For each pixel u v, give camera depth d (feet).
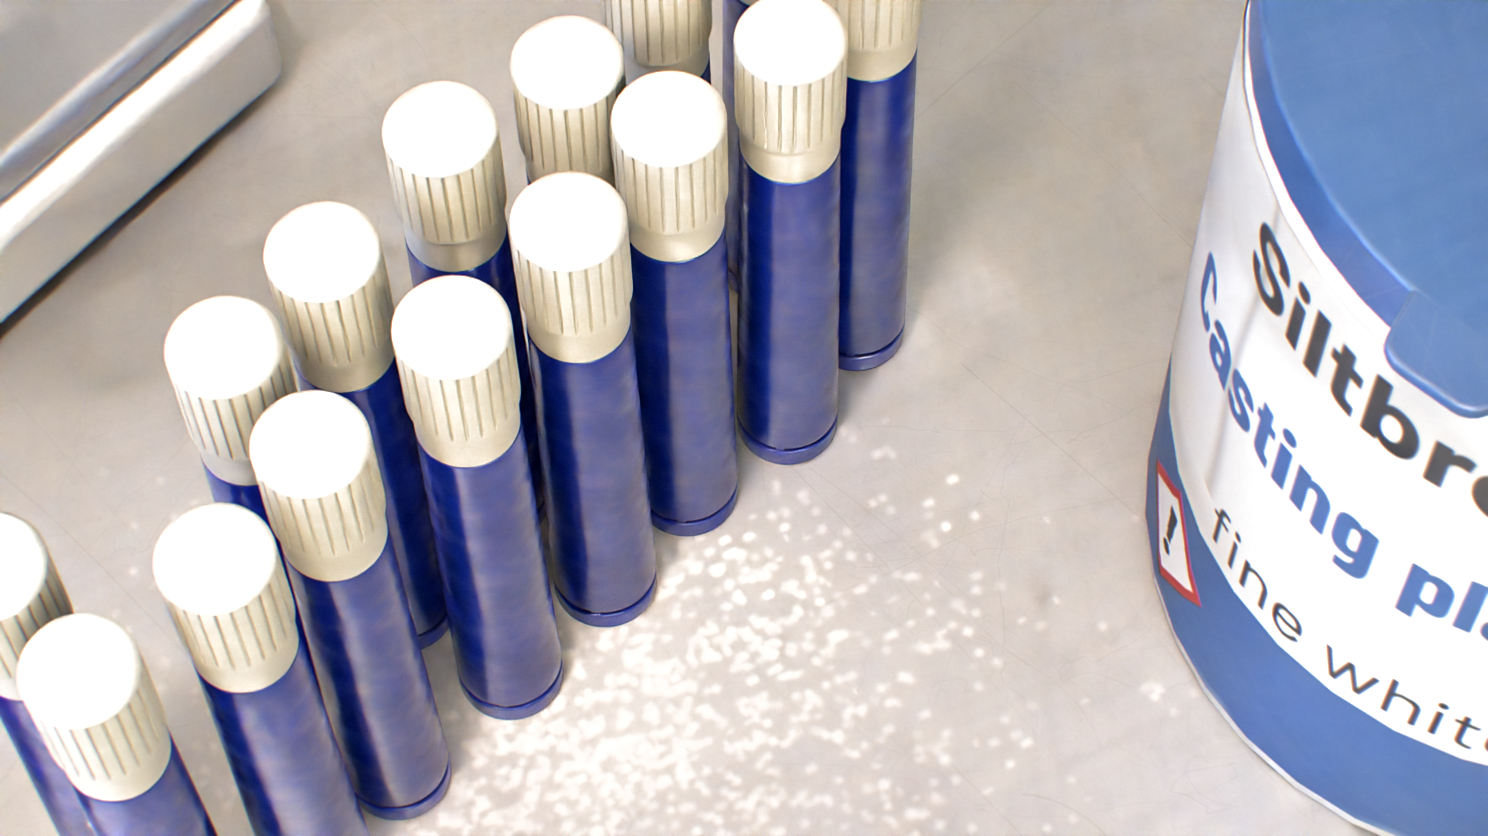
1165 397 1.911
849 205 1.901
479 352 1.577
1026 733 1.940
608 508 1.842
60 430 2.060
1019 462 2.038
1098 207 2.137
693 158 1.640
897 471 2.035
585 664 1.969
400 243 2.130
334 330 1.626
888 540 2.010
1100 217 2.133
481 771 1.933
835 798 1.920
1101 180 2.149
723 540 2.010
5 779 1.933
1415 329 1.433
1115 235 2.126
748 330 1.912
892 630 1.978
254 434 1.557
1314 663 1.775
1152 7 2.224
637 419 1.791
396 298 2.108
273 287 1.617
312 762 1.699
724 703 1.954
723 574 1.999
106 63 2.030
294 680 1.618
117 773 1.535
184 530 1.528
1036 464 2.037
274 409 1.562
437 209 1.666
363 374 1.678
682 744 1.938
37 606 1.525
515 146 2.169
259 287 2.114
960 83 2.191
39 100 2.015
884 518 2.018
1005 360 2.077
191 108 2.104
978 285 2.107
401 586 1.696
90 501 2.032
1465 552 1.574
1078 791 1.920
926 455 2.041
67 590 1.999
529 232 1.614
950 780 1.925
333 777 1.739
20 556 1.522
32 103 2.014
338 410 1.562
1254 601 1.795
